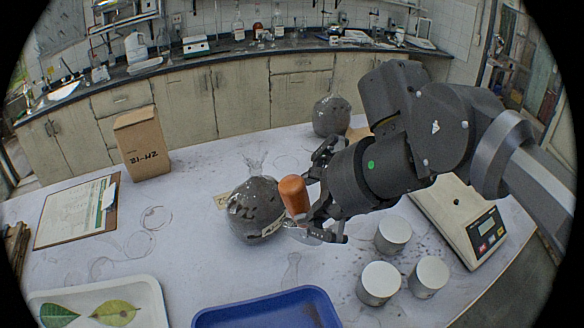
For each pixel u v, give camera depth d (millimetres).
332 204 298
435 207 515
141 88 1419
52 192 583
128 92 1393
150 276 413
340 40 1774
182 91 1553
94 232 493
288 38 1941
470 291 399
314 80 1867
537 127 3244
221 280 445
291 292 398
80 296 354
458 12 1876
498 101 122
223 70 1575
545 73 2989
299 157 728
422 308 390
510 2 2653
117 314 352
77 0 1190
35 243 427
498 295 1138
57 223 492
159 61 1507
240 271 463
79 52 1494
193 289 426
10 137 2727
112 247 473
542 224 71
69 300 342
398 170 199
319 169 330
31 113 1131
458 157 123
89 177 645
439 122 135
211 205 587
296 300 409
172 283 430
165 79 1455
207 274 453
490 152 101
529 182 80
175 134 1721
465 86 127
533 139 92
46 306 301
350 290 433
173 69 1420
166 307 390
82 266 421
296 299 408
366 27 2384
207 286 433
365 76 220
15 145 2485
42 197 562
